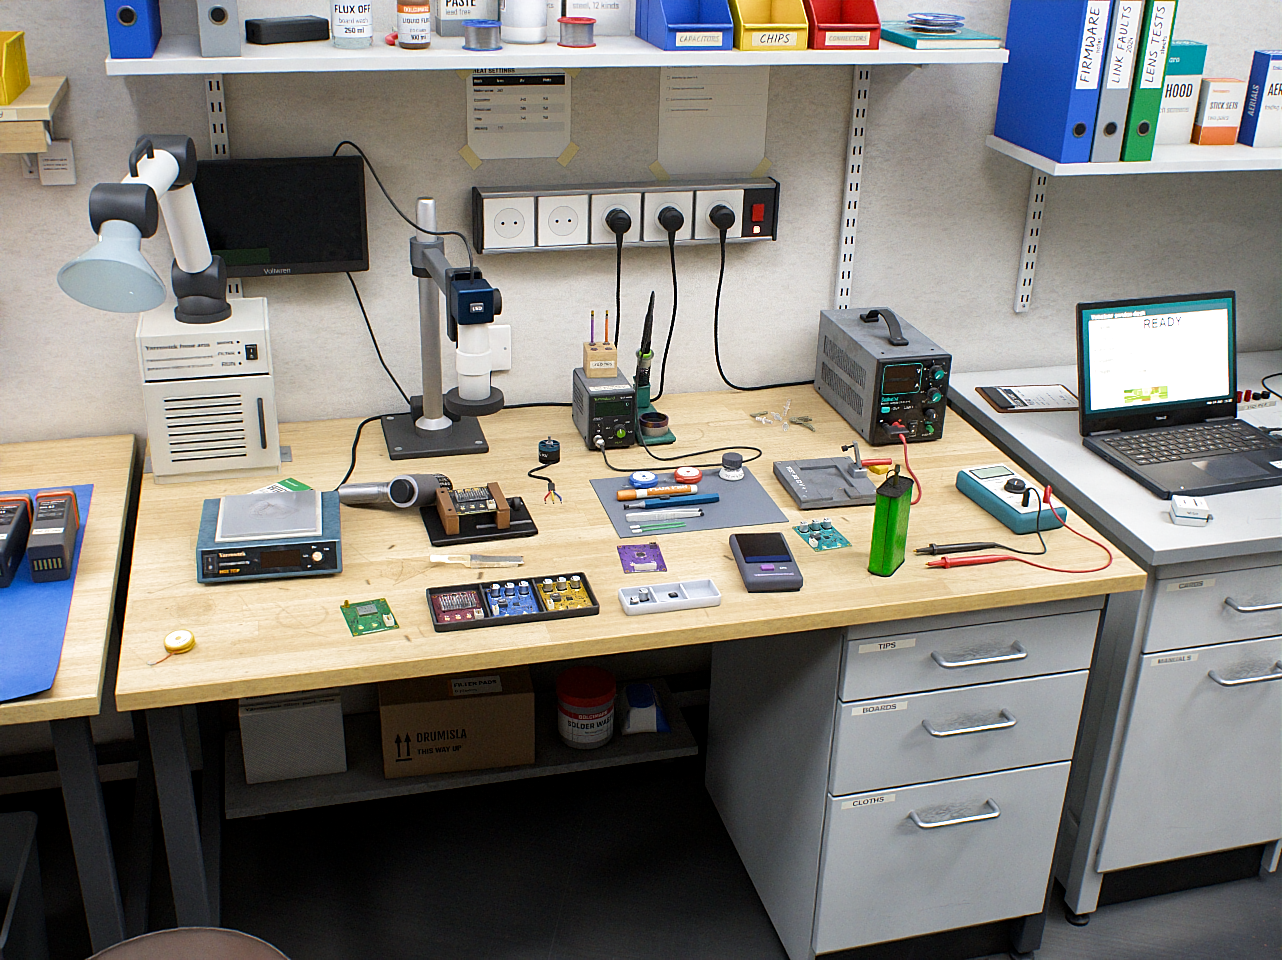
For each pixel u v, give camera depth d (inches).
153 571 74.97
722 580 75.98
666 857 100.28
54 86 78.27
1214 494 87.80
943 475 89.17
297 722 92.75
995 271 103.46
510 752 96.04
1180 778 90.89
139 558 76.22
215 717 98.71
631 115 91.43
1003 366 107.12
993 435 100.29
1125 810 90.77
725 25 80.45
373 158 88.22
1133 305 94.16
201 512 81.42
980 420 99.54
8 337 86.85
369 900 95.34
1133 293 107.48
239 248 86.32
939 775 81.88
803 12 82.20
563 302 95.59
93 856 69.60
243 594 73.08
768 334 100.71
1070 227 103.58
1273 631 87.54
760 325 100.24
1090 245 104.68
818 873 83.75
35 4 79.54
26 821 84.41
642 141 92.35
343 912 94.20
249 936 66.79
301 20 79.34
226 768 95.29
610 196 91.29
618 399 89.51
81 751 66.99
